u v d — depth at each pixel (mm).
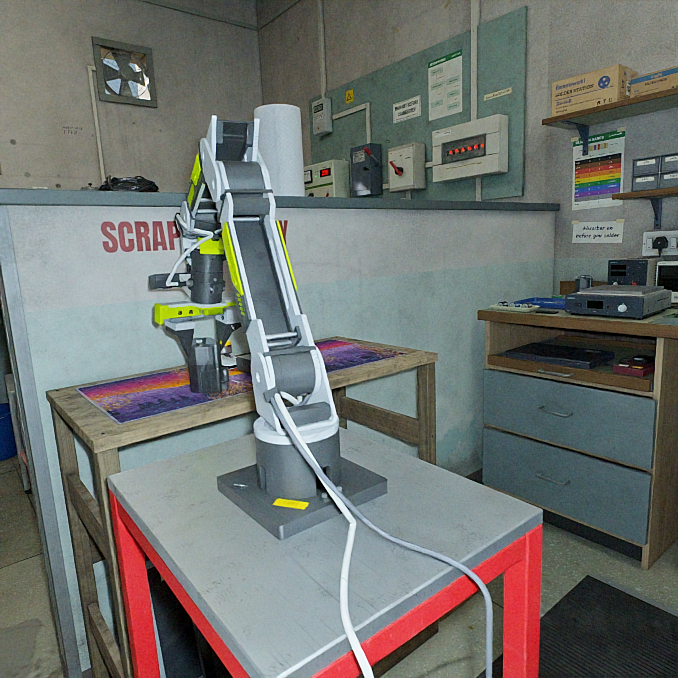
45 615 1464
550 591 1461
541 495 1752
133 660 676
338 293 1476
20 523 1985
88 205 1021
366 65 2917
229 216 607
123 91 3212
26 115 2879
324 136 3270
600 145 2001
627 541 1562
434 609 419
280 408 490
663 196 1773
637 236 1947
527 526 493
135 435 764
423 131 2645
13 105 2836
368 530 486
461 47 2396
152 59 3258
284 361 539
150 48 3243
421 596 404
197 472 633
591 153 2031
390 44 2755
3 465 2562
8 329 1030
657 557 1573
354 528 470
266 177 634
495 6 2255
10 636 1388
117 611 794
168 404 881
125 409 864
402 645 1238
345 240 1470
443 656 1250
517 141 2249
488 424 1904
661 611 1361
